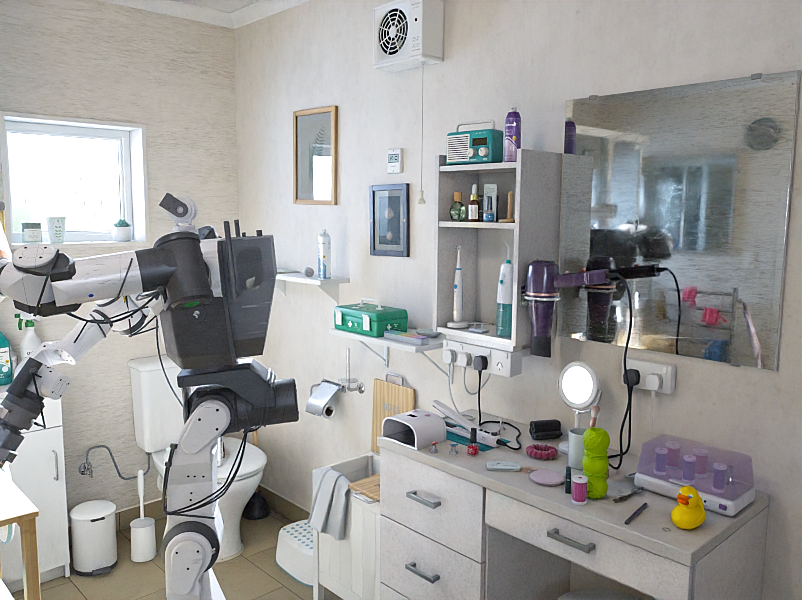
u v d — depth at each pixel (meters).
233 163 3.355
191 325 1.591
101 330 1.767
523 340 1.964
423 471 1.928
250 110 3.241
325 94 2.811
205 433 1.652
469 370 2.348
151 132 3.062
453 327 2.133
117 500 3.117
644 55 1.804
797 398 1.598
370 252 2.654
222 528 1.802
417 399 2.551
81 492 3.003
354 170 2.714
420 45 2.243
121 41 2.936
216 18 3.207
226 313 1.596
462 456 1.889
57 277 1.327
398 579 2.046
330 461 2.990
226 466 2.761
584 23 1.925
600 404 1.983
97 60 2.876
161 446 3.057
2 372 2.598
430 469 1.906
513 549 1.880
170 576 1.680
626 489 1.673
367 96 2.622
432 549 1.926
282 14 2.989
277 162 3.108
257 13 3.110
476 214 2.050
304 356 3.073
